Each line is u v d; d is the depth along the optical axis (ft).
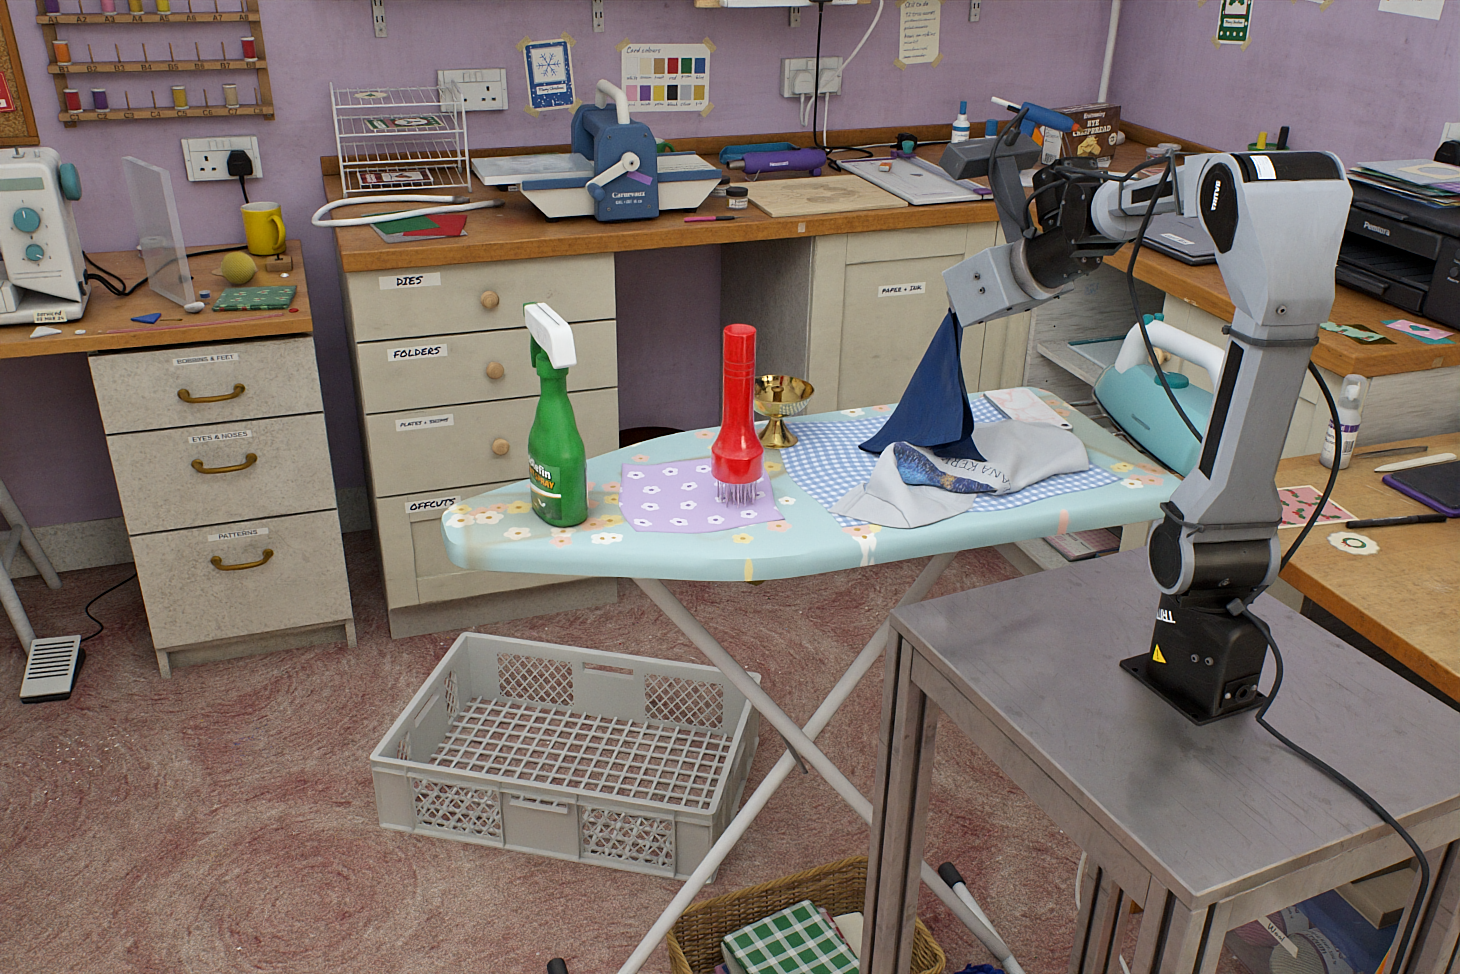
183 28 8.368
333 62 8.744
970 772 7.700
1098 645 3.669
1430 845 3.177
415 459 8.136
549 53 9.169
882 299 8.766
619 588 9.555
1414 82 7.919
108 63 8.200
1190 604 3.325
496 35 9.008
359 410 8.902
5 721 8.024
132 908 6.637
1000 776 7.672
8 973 6.257
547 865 6.945
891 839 4.095
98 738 7.881
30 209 7.126
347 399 9.816
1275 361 2.978
